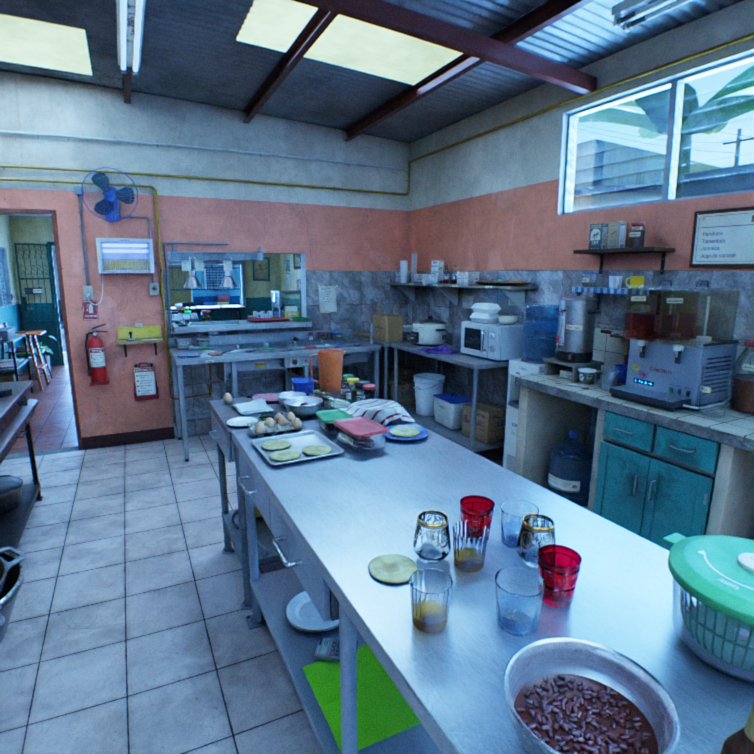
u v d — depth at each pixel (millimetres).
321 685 1575
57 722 1638
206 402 4760
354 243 5147
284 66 3410
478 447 3784
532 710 660
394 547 1163
